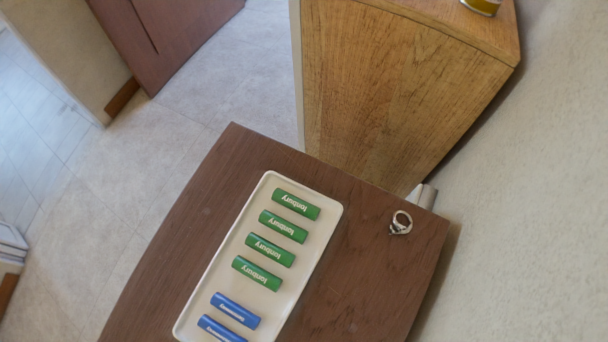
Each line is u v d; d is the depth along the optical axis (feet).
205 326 0.715
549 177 0.471
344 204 0.932
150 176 3.881
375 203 0.930
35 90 5.048
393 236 0.880
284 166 0.997
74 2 2.637
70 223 3.550
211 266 0.816
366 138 1.635
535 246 0.434
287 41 5.014
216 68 4.768
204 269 0.846
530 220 0.491
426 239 0.869
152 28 3.713
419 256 0.847
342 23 1.013
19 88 5.204
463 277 0.696
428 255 0.846
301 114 1.779
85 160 4.046
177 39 4.364
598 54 0.353
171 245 0.879
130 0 3.064
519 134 0.694
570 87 0.457
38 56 2.510
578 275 0.279
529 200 0.527
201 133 4.172
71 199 3.731
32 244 3.360
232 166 1.002
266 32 5.160
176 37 4.317
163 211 3.645
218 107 4.375
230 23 5.360
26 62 5.747
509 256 0.517
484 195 0.807
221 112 4.329
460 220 0.927
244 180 0.977
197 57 4.933
